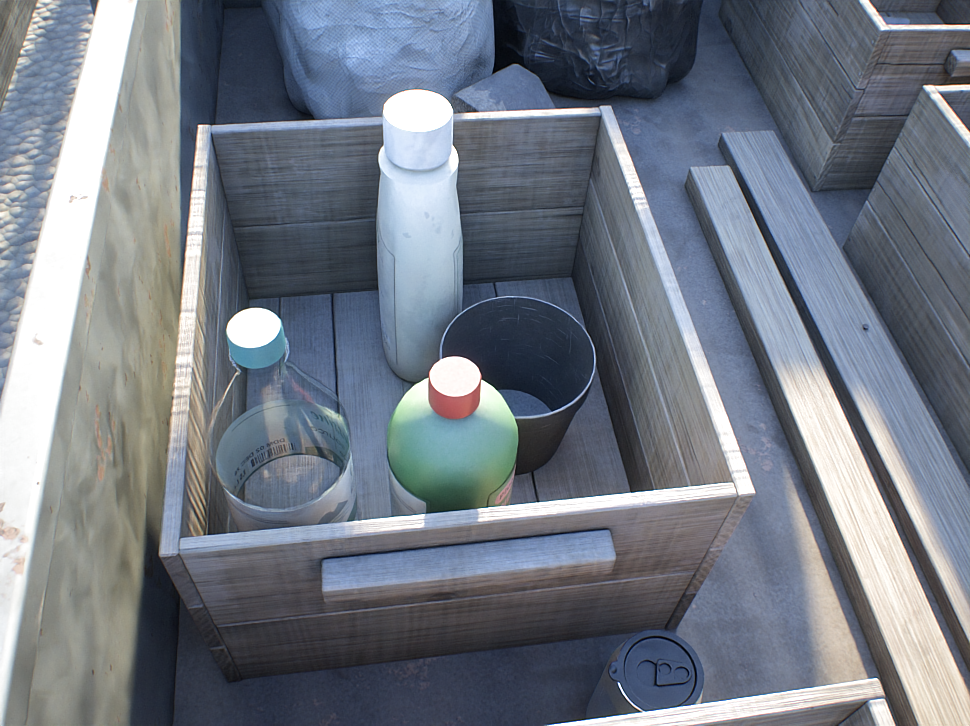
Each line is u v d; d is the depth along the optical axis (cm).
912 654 68.7
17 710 38.3
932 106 83.2
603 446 81.5
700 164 109.3
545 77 113.0
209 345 66.1
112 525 55.3
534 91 101.3
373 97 100.0
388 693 67.8
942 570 74.4
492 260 91.0
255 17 124.5
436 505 58.2
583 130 79.5
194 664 68.3
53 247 53.7
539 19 106.7
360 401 83.2
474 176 81.9
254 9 125.7
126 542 58.0
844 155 103.4
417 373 83.0
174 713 65.9
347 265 88.6
